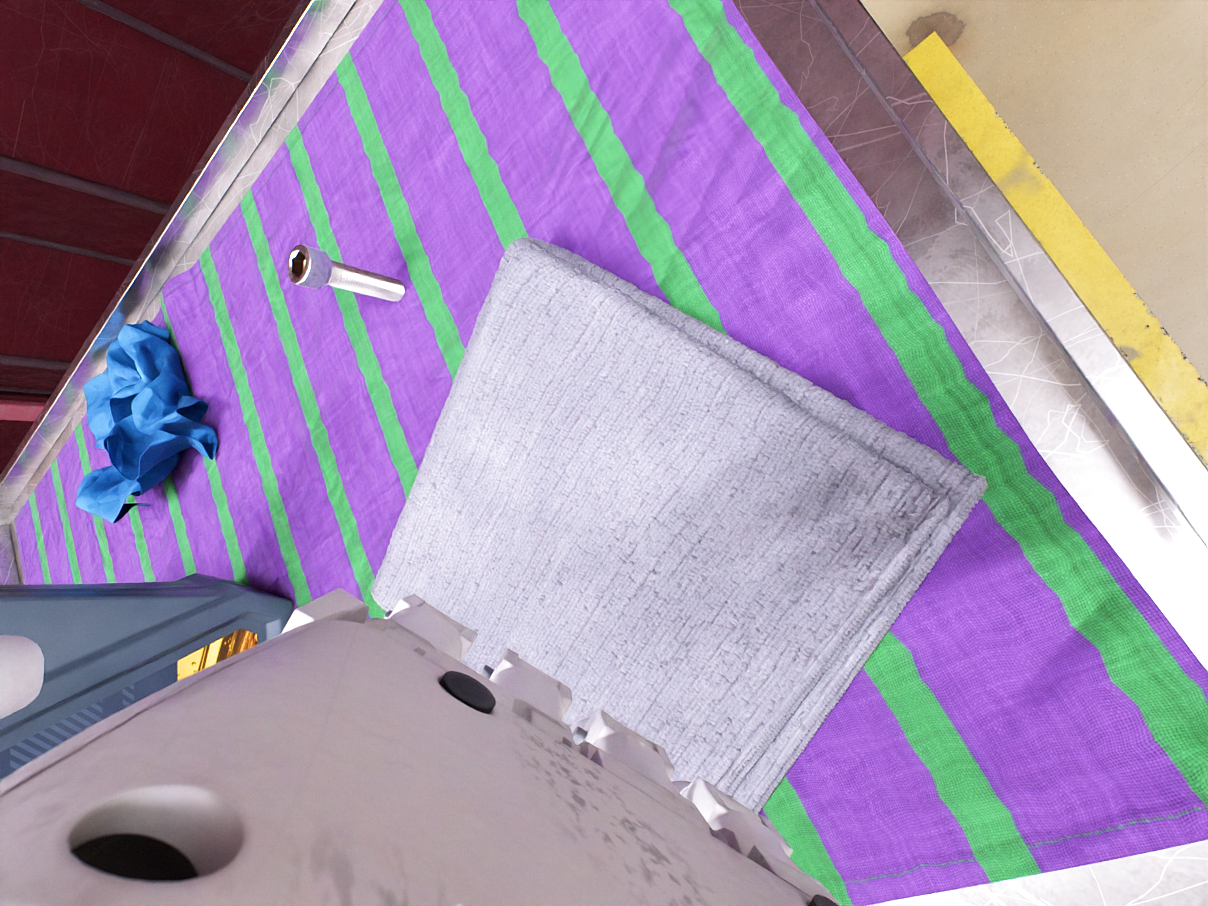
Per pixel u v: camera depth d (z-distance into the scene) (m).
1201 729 0.184
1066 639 0.200
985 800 0.212
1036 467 0.205
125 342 0.476
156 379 0.457
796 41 0.247
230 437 0.459
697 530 0.246
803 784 0.243
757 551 0.233
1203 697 0.183
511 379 0.291
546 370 0.283
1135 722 0.191
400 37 0.366
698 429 0.244
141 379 0.457
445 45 0.347
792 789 0.245
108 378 0.558
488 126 0.330
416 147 0.359
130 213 1.055
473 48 0.336
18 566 0.683
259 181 0.442
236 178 0.460
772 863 0.070
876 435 0.218
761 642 0.233
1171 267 0.852
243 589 0.396
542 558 0.285
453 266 0.343
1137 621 0.191
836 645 0.218
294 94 0.423
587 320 0.268
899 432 0.217
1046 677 0.203
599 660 0.270
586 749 0.078
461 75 0.340
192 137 1.017
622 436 0.263
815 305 0.242
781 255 0.248
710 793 0.111
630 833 0.053
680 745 0.249
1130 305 0.873
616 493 0.266
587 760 0.066
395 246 0.368
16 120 0.876
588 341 0.269
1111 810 0.194
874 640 0.222
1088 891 0.198
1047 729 0.203
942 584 0.219
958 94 0.984
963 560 0.215
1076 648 0.199
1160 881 0.189
